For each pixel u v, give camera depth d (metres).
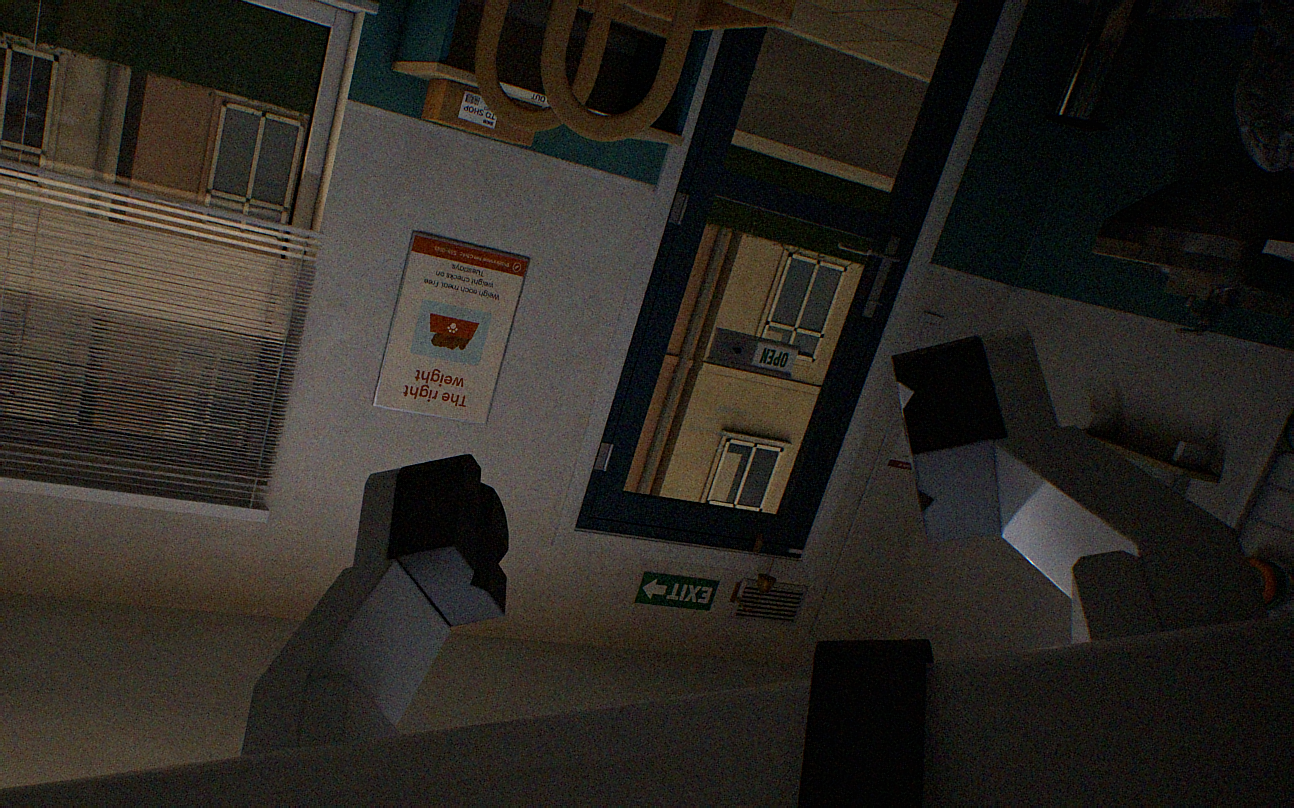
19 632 3.083
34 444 3.114
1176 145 3.569
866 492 4.185
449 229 3.316
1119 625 0.105
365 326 3.343
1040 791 0.092
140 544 3.368
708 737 0.107
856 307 3.894
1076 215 3.869
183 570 3.443
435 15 2.821
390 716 0.156
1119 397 3.653
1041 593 3.834
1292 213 3.109
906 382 0.131
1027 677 0.098
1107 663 0.096
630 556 3.946
